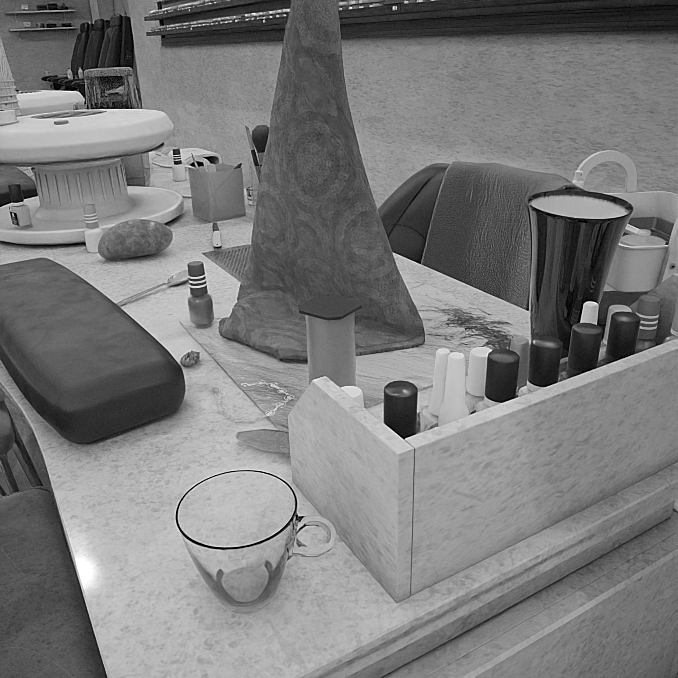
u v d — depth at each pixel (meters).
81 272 0.907
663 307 0.553
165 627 0.349
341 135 0.595
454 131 2.131
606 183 1.668
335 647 0.334
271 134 0.629
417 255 1.244
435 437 0.329
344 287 0.654
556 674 0.497
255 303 0.710
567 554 0.422
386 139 2.477
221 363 0.630
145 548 0.405
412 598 0.362
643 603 0.532
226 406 0.561
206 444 0.509
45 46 10.313
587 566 0.520
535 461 0.377
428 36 2.129
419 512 0.341
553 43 1.706
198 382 0.602
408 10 2.017
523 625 0.469
